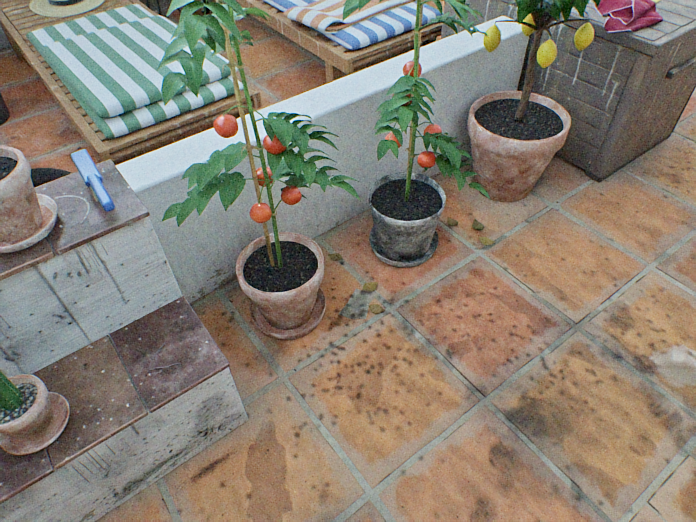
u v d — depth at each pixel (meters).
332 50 2.261
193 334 1.226
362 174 1.848
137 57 2.025
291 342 1.585
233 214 1.581
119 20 2.430
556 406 1.412
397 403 1.432
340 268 1.793
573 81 1.952
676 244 1.826
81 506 1.168
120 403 1.105
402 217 1.648
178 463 1.315
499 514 1.226
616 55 1.773
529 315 1.628
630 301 1.655
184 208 1.246
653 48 1.665
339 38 2.257
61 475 1.062
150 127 1.871
